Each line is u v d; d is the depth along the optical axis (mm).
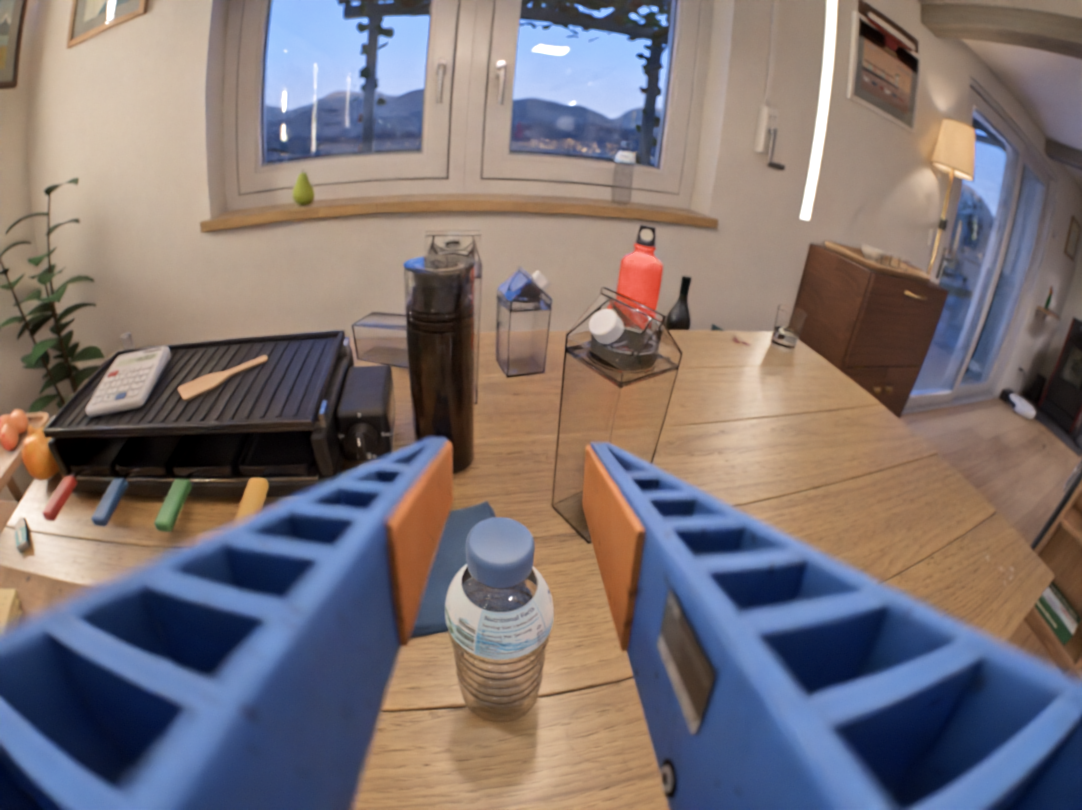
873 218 1568
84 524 363
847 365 1457
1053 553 988
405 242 1270
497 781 257
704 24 1169
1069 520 857
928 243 1702
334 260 1241
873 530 502
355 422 507
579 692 331
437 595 399
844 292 1423
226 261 1140
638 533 52
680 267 1513
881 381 1564
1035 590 361
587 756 280
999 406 2635
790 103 1252
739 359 927
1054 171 1649
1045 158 1572
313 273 1243
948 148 1275
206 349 553
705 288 1578
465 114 1219
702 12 1143
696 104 1331
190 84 824
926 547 467
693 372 852
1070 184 1758
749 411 745
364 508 60
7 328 724
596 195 1448
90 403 384
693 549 51
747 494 563
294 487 465
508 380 768
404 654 345
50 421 349
